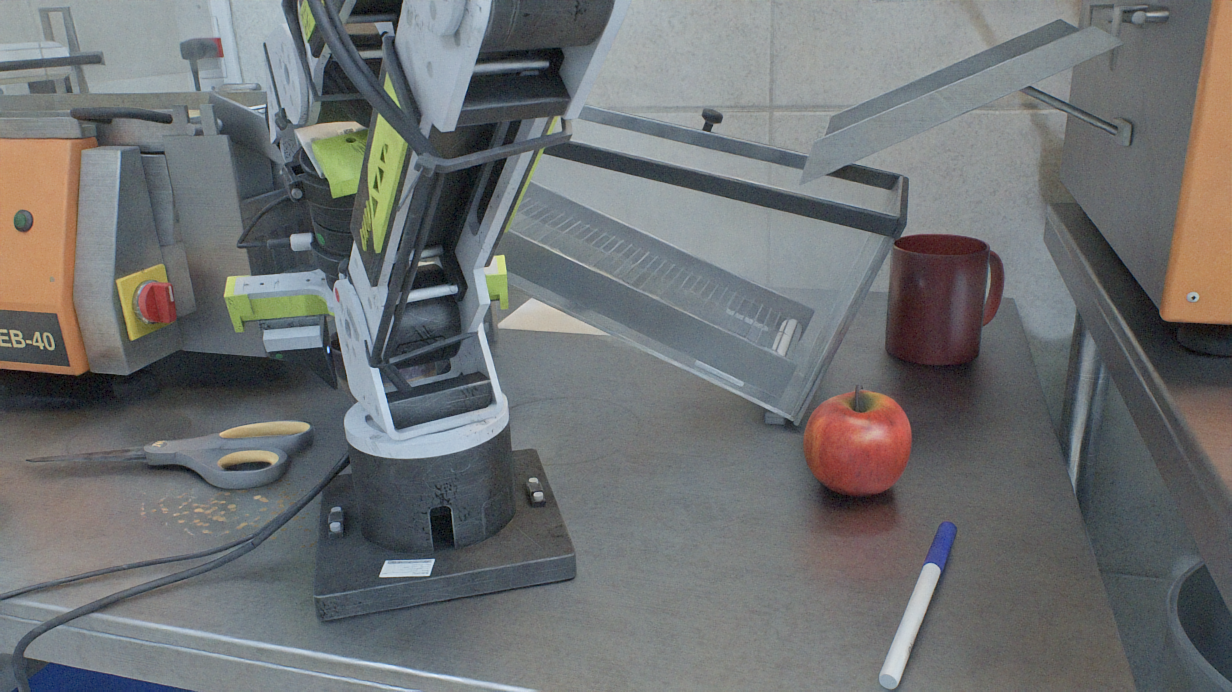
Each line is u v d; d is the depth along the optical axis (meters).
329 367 0.682
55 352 0.774
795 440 0.687
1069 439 0.956
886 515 0.584
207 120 0.746
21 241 0.767
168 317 0.781
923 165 0.987
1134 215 0.607
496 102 0.357
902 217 0.637
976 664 0.452
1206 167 0.493
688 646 0.473
